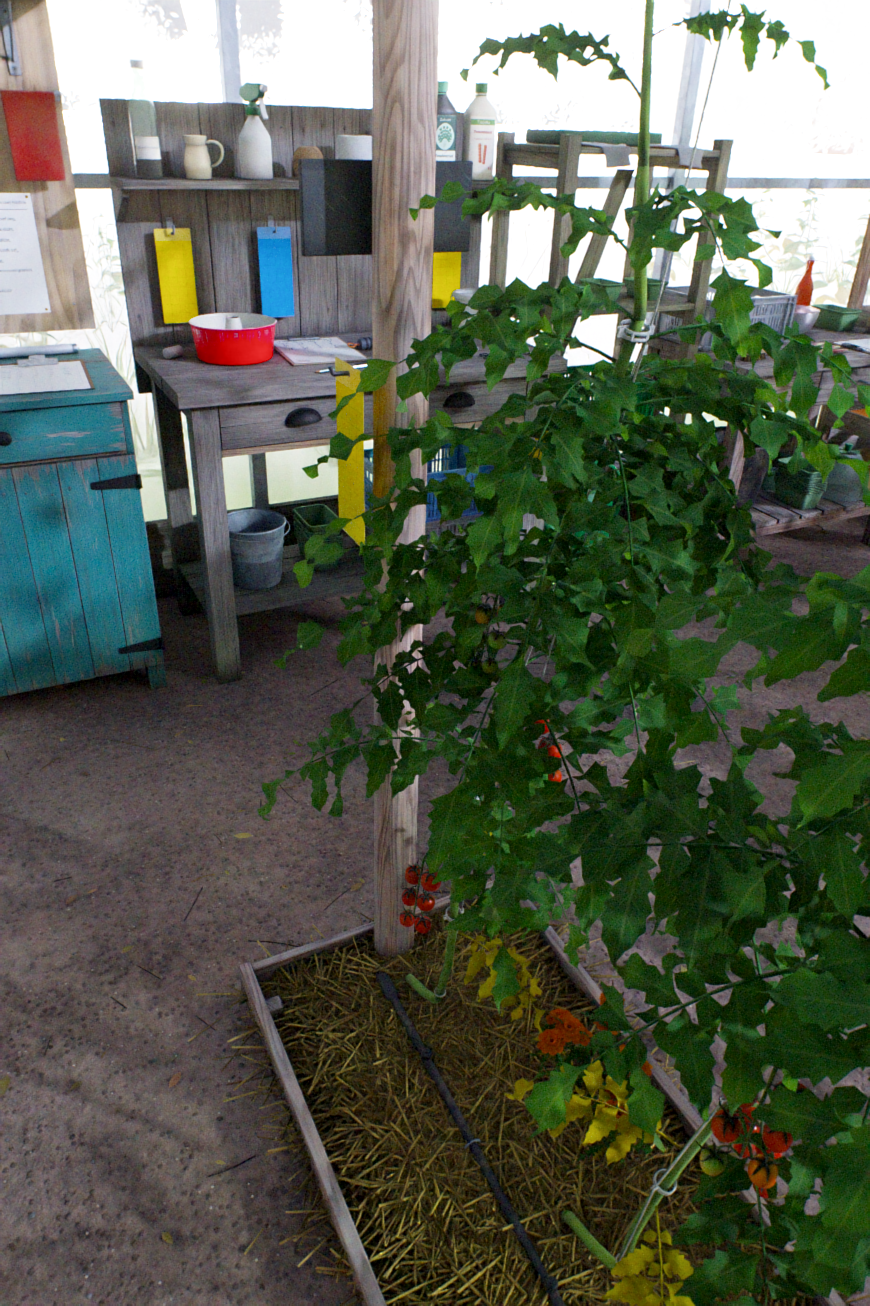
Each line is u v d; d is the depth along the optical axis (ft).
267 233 8.682
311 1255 4.478
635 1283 3.460
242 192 8.502
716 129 42.140
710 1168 2.637
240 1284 4.360
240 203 8.538
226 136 8.227
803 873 2.151
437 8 3.383
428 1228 4.421
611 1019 2.371
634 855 2.175
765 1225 4.465
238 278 8.843
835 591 1.742
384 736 4.025
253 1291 4.335
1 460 7.177
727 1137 2.575
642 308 2.444
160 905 6.418
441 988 5.151
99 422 7.369
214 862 6.804
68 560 7.782
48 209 7.942
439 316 9.951
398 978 5.687
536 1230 4.419
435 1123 4.863
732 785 2.664
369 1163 4.709
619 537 3.278
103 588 8.034
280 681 8.999
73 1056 5.378
